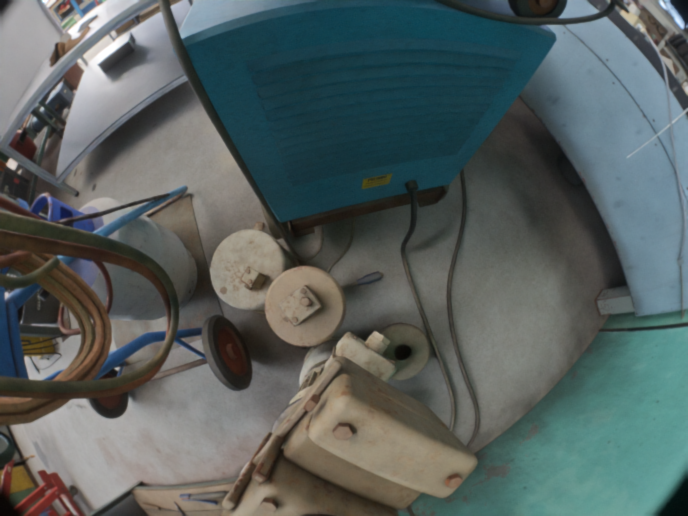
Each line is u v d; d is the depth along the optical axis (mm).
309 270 590
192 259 915
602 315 848
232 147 298
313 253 935
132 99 899
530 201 989
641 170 420
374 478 177
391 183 611
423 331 867
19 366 117
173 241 744
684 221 256
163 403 787
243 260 716
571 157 738
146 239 582
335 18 181
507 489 444
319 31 194
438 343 856
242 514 129
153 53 1013
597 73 405
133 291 530
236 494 149
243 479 176
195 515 547
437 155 509
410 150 466
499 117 398
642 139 361
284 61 219
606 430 345
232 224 964
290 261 805
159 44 1041
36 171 653
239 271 709
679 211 285
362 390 199
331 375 238
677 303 332
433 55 244
